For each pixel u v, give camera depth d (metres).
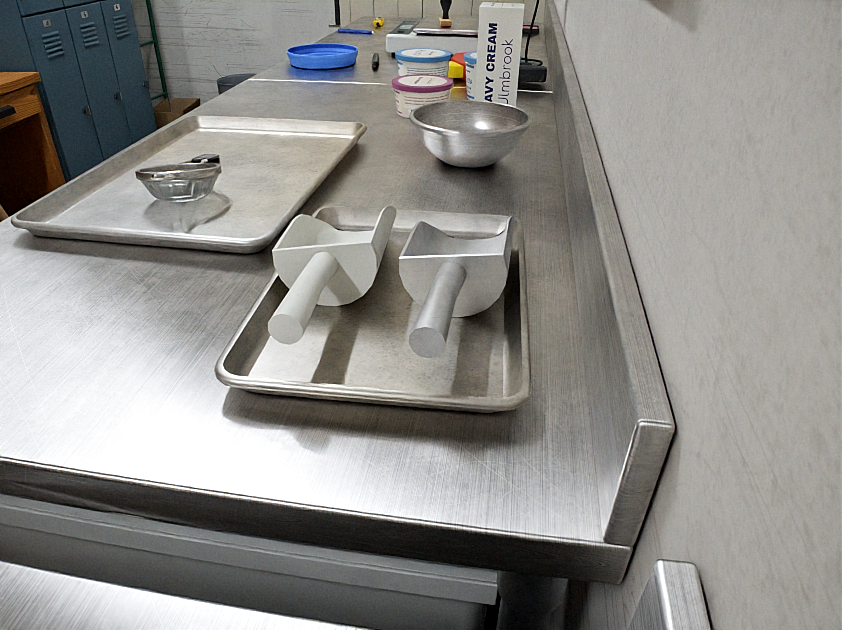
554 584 0.411
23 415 0.441
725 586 0.226
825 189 0.180
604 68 0.685
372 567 0.528
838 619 0.151
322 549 0.543
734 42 0.268
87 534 0.573
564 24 1.405
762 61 0.235
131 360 0.499
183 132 1.009
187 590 0.629
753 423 0.217
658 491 0.329
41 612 0.318
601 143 0.663
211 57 3.569
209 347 0.515
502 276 0.520
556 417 0.447
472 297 0.537
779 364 0.202
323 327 0.537
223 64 3.582
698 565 0.256
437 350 0.430
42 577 0.336
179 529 0.558
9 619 0.313
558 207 0.772
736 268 0.248
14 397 0.457
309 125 1.009
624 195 0.507
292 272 0.549
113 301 0.575
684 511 0.283
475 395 0.463
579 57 0.986
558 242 0.689
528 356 0.470
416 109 0.906
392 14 2.397
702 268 0.291
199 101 3.566
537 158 0.930
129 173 0.858
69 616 0.317
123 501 0.405
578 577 0.375
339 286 0.553
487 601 0.529
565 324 0.550
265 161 0.899
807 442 0.178
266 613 0.323
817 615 0.161
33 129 2.391
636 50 0.502
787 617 0.177
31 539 0.624
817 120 0.188
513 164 0.905
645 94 0.454
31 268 0.629
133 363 0.495
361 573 0.534
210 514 0.397
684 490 0.286
